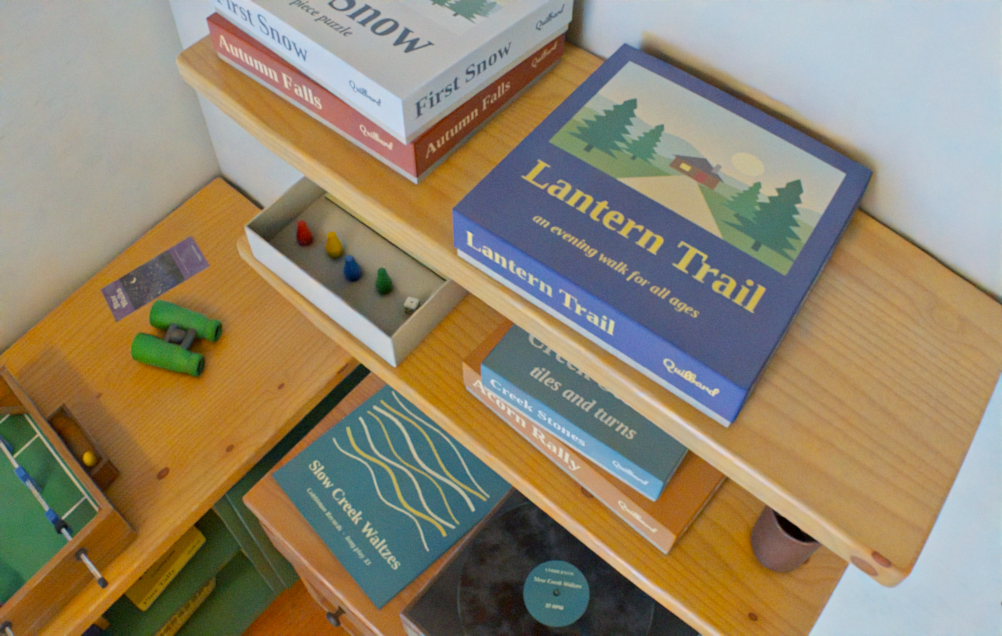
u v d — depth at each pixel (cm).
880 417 60.0
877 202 71.2
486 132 77.0
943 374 62.1
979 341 63.9
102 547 126.5
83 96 143.6
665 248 62.0
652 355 59.4
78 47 137.1
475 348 99.3
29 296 156.1
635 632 117.6
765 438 59.1
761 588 82.4
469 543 128.3
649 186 65.6
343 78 69.1
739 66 73.0
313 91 74.5
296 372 153.3
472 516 142.1
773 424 59.7
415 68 66.8
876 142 67.4
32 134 138.3
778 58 69.4
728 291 59.7
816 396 61.1
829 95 68.0
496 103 76.4
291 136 76.8
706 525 86.6
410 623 121.1
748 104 71.6
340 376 155.4
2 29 122.6
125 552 132.2
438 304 98.5
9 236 145.0
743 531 86.1
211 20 79.7
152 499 138.0
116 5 139.0
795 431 59.4
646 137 68.8
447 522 141.4
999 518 82.8
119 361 154.1
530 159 67.2
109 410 147.9
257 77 80.9
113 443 144.0
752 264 61.2
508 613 119.4
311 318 103.3
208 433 145.7
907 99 62.7
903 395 61.0
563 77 81.7
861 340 64.0
